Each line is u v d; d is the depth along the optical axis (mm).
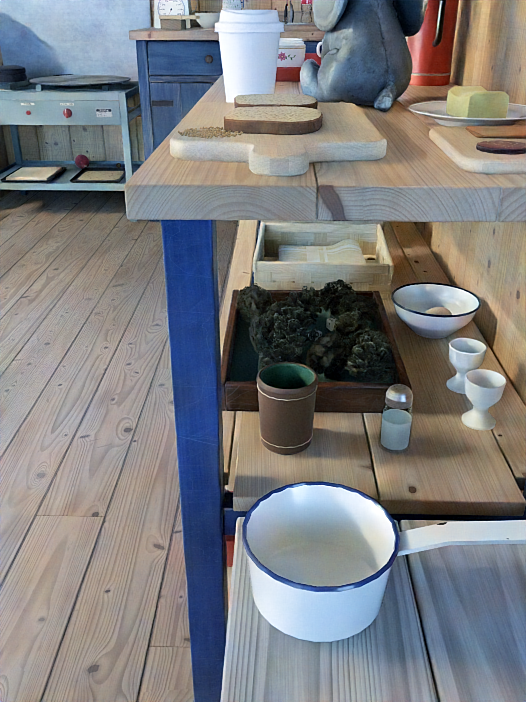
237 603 575
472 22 1183
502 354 1003
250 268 1368
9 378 1863
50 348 2027
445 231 1357
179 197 562
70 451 1558
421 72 1236
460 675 513
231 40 890
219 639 827
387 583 549
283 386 825
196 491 725
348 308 1048
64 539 1301
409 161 641
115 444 1583
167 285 619
